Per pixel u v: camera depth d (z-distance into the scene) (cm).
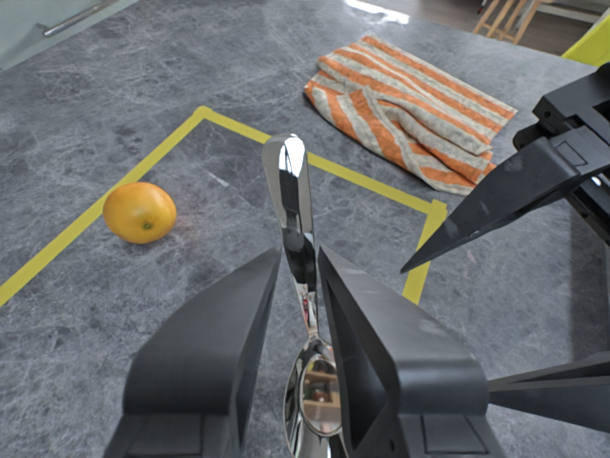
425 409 5.2
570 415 8.7
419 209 33.2
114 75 43.2
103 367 23.6
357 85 42.7
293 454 12.8
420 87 44.5
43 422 21.6
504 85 46.7
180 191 32.9
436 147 36.0
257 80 44.4
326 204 33.0
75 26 61.7
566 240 32.1
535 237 32.1
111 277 27.4
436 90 44.6
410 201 33.8
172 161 35.2
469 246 31.1
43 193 31.9
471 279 29.1
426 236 31.4
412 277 28.9
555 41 220.6
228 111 40.4
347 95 42.1
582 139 10.6
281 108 41.3
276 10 56.0
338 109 39.8
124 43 47.6
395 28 54.7
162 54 46.6
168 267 28.2
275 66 46.5
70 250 28.6
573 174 9.7
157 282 27.4
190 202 32.2
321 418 13.7
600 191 12.1
